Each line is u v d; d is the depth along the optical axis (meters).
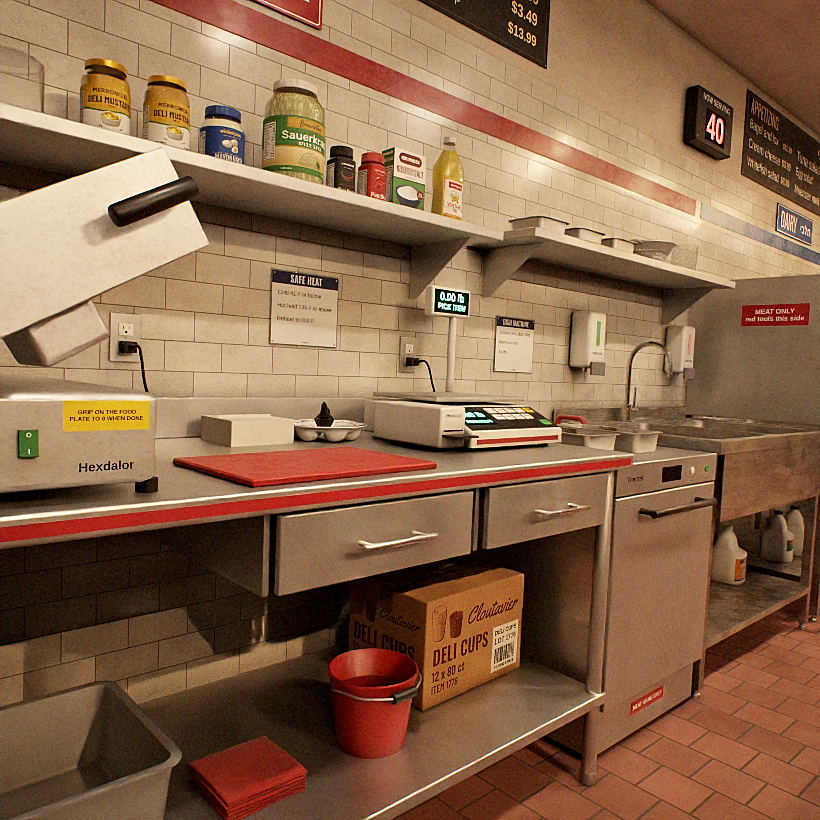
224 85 1.738
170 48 1.639
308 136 1.630
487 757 1.511
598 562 1.799
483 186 2.409
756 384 3.277
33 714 1.343
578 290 2.841
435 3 2.198
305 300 1.943
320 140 1.661
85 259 0.880
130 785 1.124
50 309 0.856
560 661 1.993
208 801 1.305
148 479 0.994
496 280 2.396
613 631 1.895
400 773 1.429
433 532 1.315
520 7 2.473
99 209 0.886
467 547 1.384
